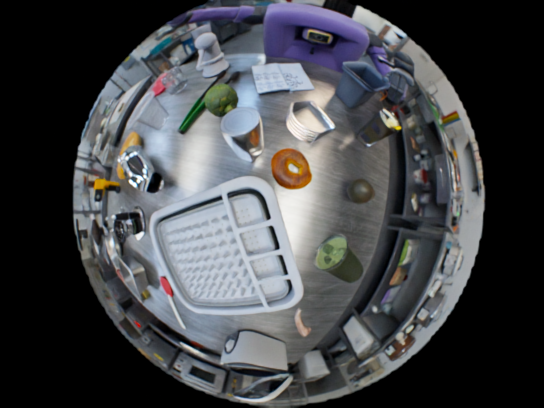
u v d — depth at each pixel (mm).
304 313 306
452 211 312
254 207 270
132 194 286
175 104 306
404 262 869
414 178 988
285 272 252
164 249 236
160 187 289
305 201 316
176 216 237
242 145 231
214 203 242
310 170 319
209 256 255
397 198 1248
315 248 314
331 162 323
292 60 334
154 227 231
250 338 249
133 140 253
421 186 1006
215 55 225
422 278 670
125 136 284
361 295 1186
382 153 334
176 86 264
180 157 303
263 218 246
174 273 235
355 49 180
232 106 268
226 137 211
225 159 310
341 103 333
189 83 310
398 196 1250
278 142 317
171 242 244
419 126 891
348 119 331
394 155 1268
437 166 516
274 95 322
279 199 313
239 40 1242
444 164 411
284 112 321
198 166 306
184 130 300
